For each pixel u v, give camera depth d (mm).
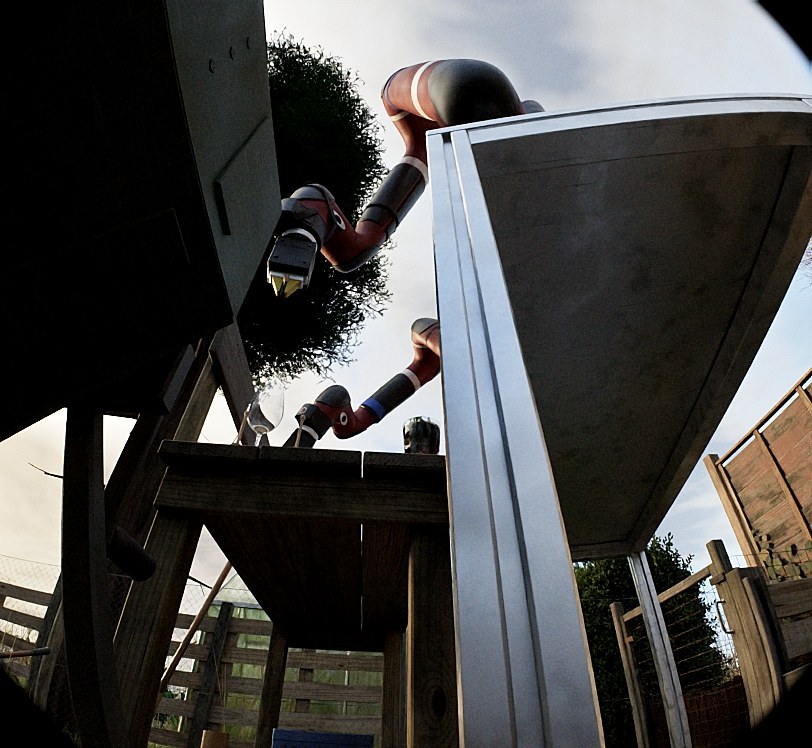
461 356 211
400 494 807
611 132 380
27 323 274
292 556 1160
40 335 290
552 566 139
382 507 787
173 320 368
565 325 603
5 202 229
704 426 713
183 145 292
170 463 811
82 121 237
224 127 350
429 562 746
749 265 521
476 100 631
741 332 566
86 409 401
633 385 694
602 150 392
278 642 1691
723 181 443
